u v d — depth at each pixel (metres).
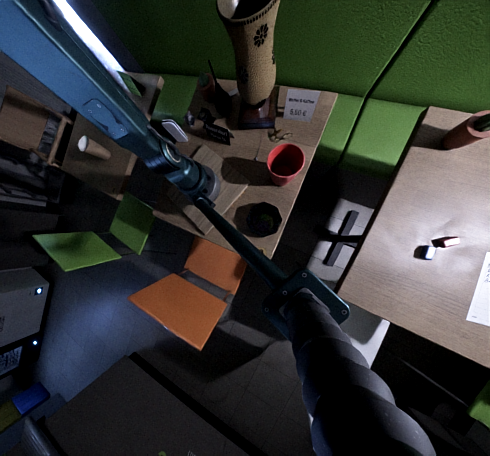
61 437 0.850
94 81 0.148
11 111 0.733
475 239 0.316
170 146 0.269
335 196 1.041
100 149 0.590
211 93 0.466
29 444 0.723
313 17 0.455
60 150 1.845
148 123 0.223
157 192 1.468
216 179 0.437
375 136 0.599
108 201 1.665
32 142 0.845
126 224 0.981
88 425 0.936
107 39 0.868
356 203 1.004
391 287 0.361
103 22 0.773
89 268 1.752
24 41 0.115
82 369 1.795
